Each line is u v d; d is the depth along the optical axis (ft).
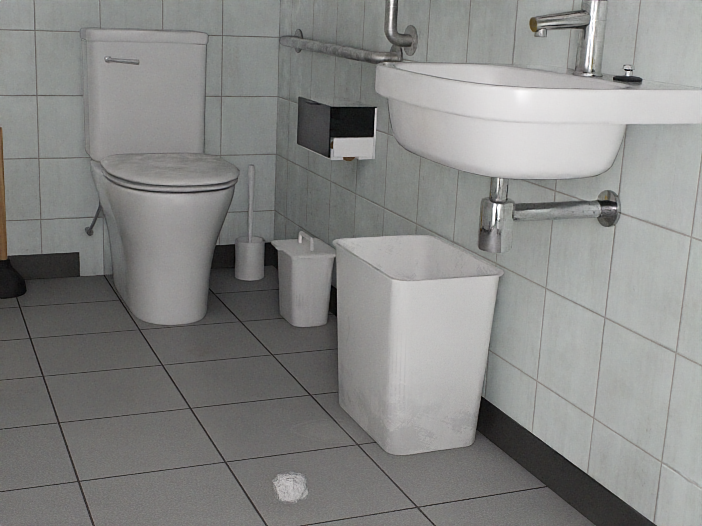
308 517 6.449
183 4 11.116
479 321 7.262
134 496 6.611
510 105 4.917
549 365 6.923
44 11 10.605
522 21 6.991
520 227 7.161
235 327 9.968
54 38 10.707
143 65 10.528
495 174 5.213
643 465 6.062
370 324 7.418
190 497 6.632
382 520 6.454
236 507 6.532
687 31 5.514
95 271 11.483
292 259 9.875
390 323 7.093
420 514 6.550
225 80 11.496
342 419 7.946
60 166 11.055
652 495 6.002
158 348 9.300
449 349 7.236
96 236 11.390
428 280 6.974
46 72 10.762
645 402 6.013
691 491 5.689
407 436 7.321
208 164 9.877
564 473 6.794
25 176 10.944
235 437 7.542
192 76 10.746
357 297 7.597
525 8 6.948
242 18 11.394
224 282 11.459
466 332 7.248
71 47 10.793
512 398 7.388
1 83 10.623
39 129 10.878
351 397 7.917
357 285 7.574
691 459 5.674
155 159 10.003
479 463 7.304
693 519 5.687
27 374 8.552
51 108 10.871
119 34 10.347
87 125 10.670
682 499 5.762
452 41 7.910
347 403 8.010
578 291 6.568
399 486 6.909
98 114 10.489
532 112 4.909
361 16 9.473
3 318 9.918
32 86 10.744
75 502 6.501
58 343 9.310
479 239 5.932
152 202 9.301
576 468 6.664
